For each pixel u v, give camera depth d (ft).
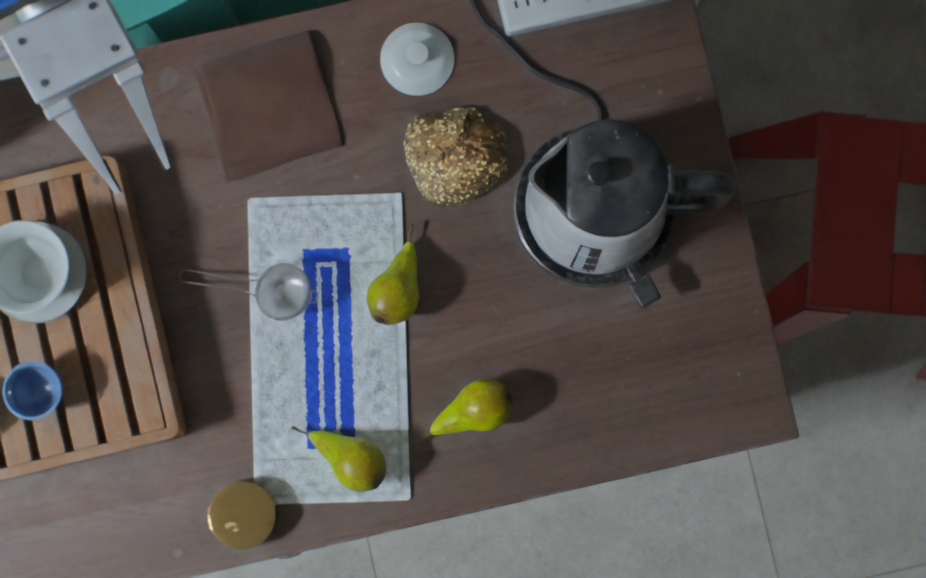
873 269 6.741
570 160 5.290
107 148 6.021
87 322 5.789
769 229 8.240
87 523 5.919
